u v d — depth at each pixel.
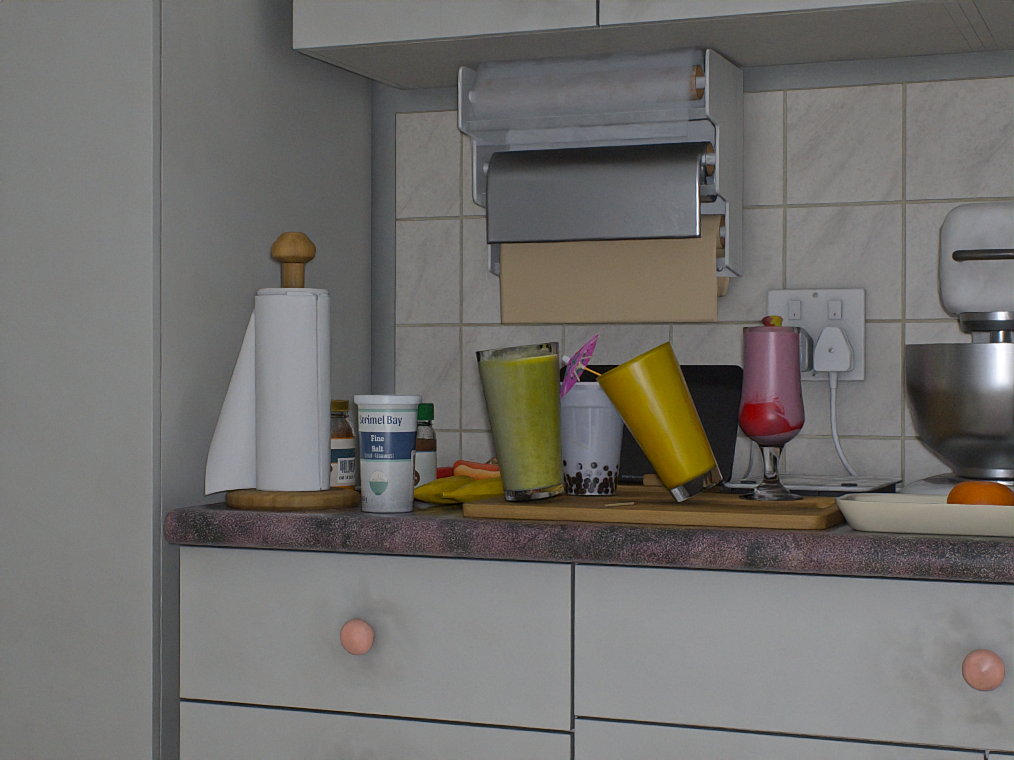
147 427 1.891
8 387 1.961
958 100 2.112
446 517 1.749
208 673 1.849
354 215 2.347
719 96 2.089
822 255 2.175
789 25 1.944
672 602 1.655
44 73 1.941
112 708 1.909
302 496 1.839
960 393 1.720
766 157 2.201
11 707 1.960
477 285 2.352
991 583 1.546
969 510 1.551
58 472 1.935
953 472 1.959
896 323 2.140
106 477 1.911
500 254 2.252
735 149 2.166
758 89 2.205
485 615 1.728
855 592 1.589
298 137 2.197
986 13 1.879
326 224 2.270
